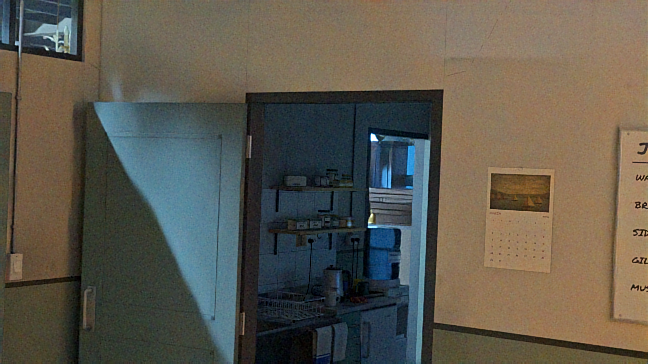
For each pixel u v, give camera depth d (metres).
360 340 5.891
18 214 4.292
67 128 4.514
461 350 3.546
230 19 4.201
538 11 3.388
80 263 4.620
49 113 4.418
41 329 4.431
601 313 3.249
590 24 3.281
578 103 3.302
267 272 5.931
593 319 3.265
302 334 5.223
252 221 4.169
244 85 4.152
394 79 3.722
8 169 4.016
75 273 4.596
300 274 6.246
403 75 3.700
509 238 3.438
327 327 5.332
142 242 4.311
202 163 4.168
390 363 6.228
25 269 4.339
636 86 3.190
